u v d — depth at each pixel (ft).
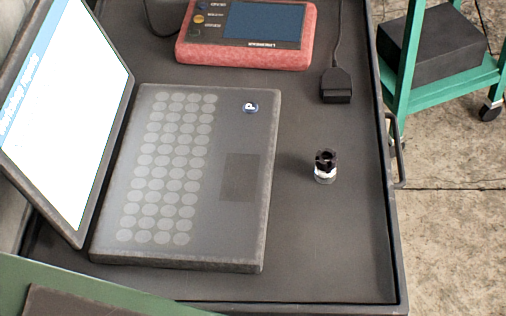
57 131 2.660
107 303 1.834
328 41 3.604
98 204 2.962
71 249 2.814
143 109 3.220
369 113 3.246
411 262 6.161
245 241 2.707
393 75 6.728
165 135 3.102
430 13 6.808
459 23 6.686
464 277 6.037
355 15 3.737
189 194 2.873
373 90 3.278
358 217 2.855
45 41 2.679
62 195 2.626
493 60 6.805
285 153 3.105
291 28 3.490
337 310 2.526
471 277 6.034
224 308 2.551
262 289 2.652
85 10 2.993
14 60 2.486
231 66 3.485
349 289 2.635
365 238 2.785
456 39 6.532
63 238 2.649
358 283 2.650
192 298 2.640
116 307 1.839
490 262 6.125
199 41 3.457
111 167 3.097
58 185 2.612
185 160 2.998
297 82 3.409
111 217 2.814
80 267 2.755
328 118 3.237
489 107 7.058
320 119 3.235
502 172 6.789
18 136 2.437
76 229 2.676
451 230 6.367
